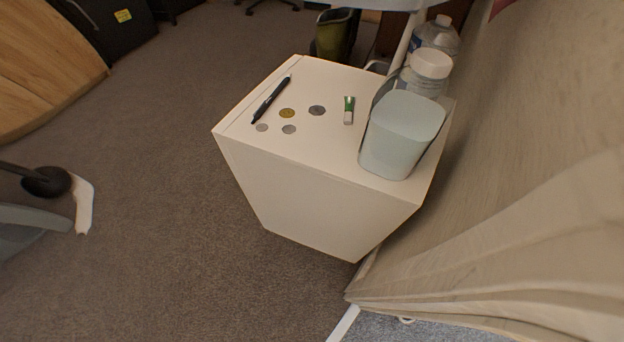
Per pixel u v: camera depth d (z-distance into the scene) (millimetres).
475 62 619
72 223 890
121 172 1050
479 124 387
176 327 730
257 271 860
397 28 1223
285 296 816
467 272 171
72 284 783
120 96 1315
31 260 826
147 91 1325
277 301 806
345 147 407
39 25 1020
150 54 1540
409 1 158
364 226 516
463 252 184
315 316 780
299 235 810
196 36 1633
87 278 796
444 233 314
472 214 257
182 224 940
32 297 763
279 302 804
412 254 405
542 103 185
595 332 103
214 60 1453
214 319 758
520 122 224
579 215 85
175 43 1597
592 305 83
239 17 1777
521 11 342
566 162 129
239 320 762
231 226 944
